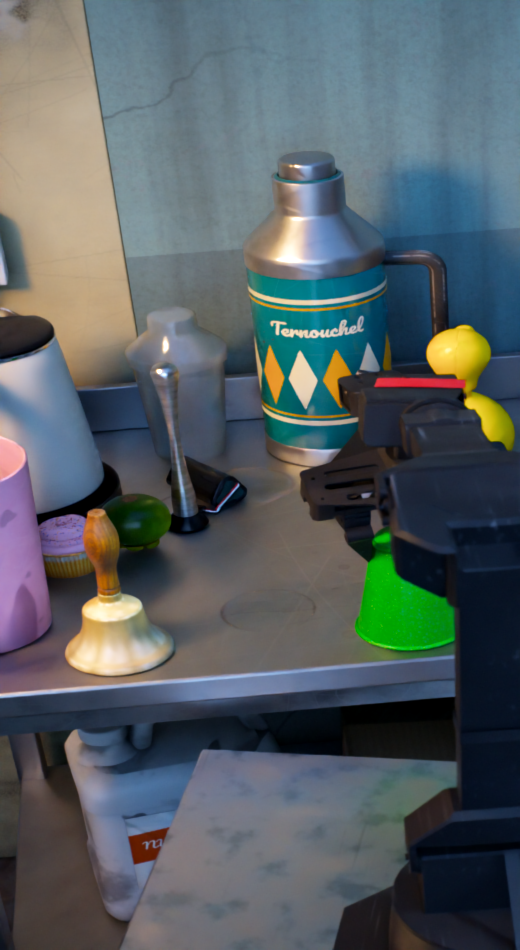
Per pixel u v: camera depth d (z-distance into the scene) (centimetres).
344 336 165.1
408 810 134.6
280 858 130.3
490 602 94.3
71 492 162.4
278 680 141.4
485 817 107.5
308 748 209.3
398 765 139.8
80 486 163.0
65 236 175.0
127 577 155.8
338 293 162.3
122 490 171.3
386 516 97.9
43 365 156.5
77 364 183.5
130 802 172.5
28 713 141.2
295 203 160.0
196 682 140.8
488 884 112.0
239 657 143.0
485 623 95.5
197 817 135.2
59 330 181.0
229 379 181.4
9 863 223.5
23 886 189.4
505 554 93.4
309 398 168.9
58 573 155.9
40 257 176.1
